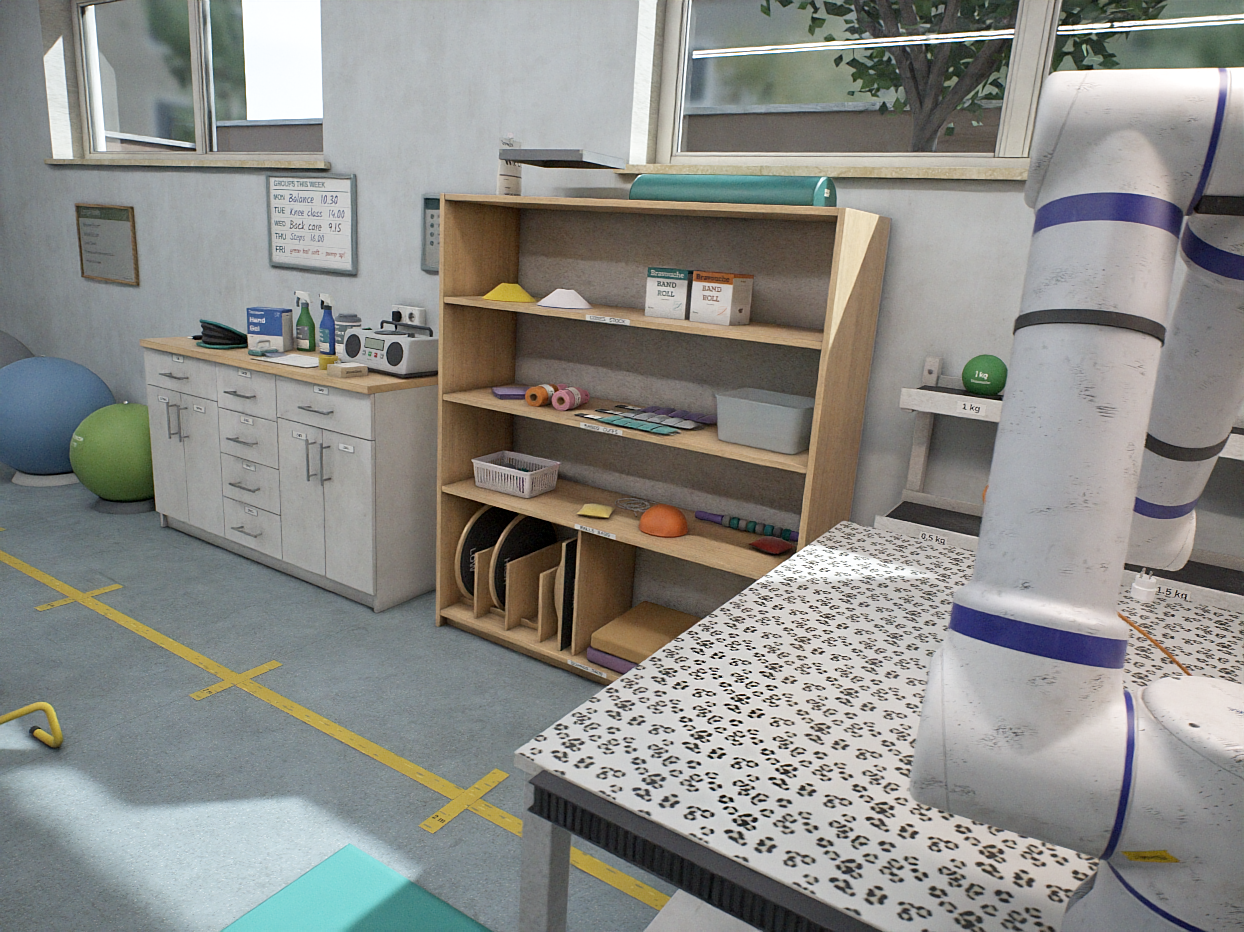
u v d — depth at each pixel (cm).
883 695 130.7
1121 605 173.1
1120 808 73.0
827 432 232.3
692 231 279.0
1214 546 218.5
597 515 280.9
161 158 464.6
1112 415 77.6
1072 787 74.4
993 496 83.5
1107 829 73.8
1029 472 79.9
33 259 527.0
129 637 297.1
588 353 309.9
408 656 296.9
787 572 178.9
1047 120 81.2
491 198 271.5
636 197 255.3
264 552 358.8
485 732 254.7
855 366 242.7
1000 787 76.9
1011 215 230.3
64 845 198.2
